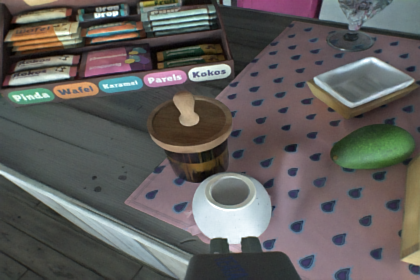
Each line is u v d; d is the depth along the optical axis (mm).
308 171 436
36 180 468
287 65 599
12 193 1600
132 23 595
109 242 1091
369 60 519
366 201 399
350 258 355
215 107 383
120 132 518
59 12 609
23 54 594
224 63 551
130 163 473
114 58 562
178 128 364
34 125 546
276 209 400
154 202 424
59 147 507
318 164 443
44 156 496
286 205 401
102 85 561
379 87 502
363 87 510
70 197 442
